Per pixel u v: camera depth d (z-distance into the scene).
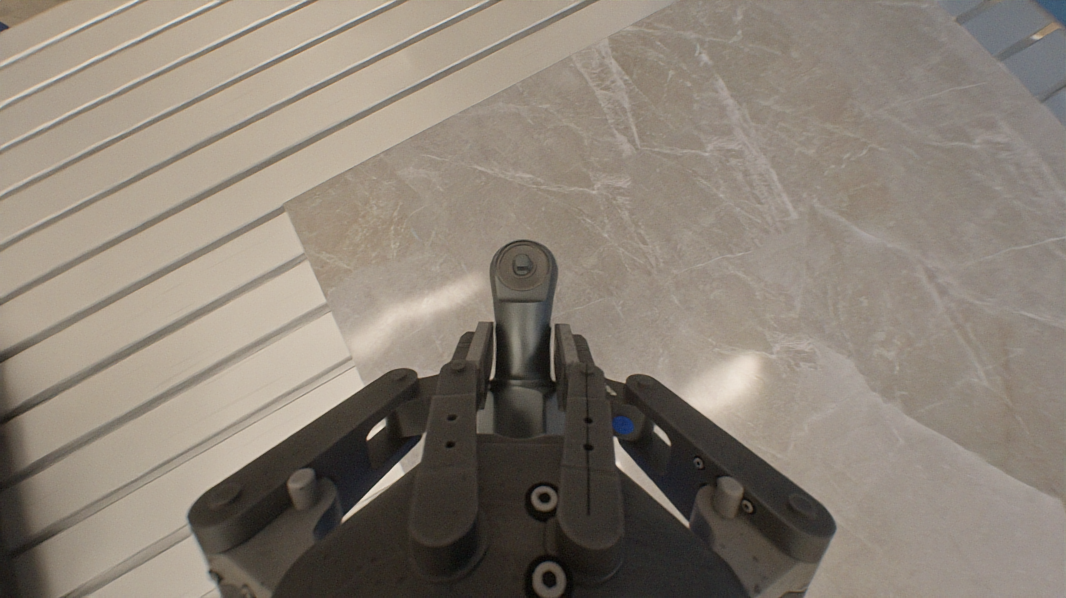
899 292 0.284
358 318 0.291
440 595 0.055
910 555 0.245
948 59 0.328
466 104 0.333
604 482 0.066
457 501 0.062
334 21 0.358
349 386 0.281
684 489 0.091
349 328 0.290
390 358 0.284
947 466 0.256
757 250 0.294
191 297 0.300
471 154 0.320
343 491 0.088
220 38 0.357
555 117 0.326
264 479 0.073
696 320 0.283
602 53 0.339
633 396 0.107
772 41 0.337
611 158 0.316
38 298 0.304
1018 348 0.272
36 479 0.272
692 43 0.339
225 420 0.278
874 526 0.249
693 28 0.343
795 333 0.279
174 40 0.359
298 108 0.337
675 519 0.069
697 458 0.086
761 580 0.064
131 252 0.311
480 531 0.064
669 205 0.305
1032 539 0.245
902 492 0.253
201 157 0.329
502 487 0.074
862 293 0.284
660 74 0.333
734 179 0.308
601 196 0.308
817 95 0.323
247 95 0.342
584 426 0.084
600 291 0.291
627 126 0.322
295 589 0.055
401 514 0.067
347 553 0.060
